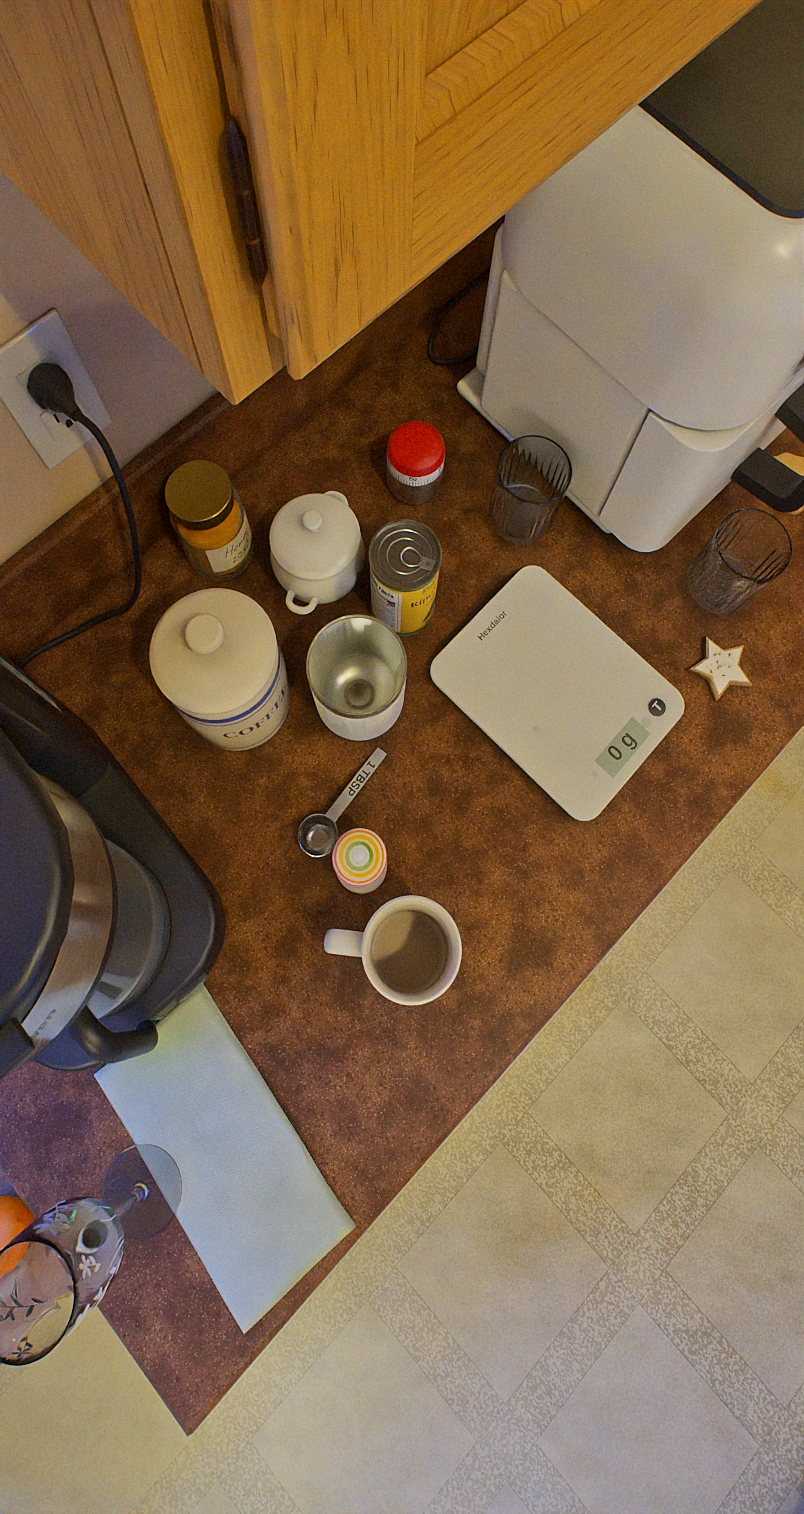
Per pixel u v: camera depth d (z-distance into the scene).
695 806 0.721
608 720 0.722
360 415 0.823
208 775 0.717
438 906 0.595
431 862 0.701
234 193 0.211
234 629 0.613
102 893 0.419
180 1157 0.631
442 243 0.273
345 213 0.227
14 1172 0.627
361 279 0.253
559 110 0.269
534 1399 1.374
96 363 0.591
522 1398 1.374
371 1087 0.651
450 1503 1.332
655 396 0.602
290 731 0.730
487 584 0.775
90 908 0.400
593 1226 1.447
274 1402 1.363
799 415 0.650
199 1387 0.592
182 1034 0.654
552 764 0.709
